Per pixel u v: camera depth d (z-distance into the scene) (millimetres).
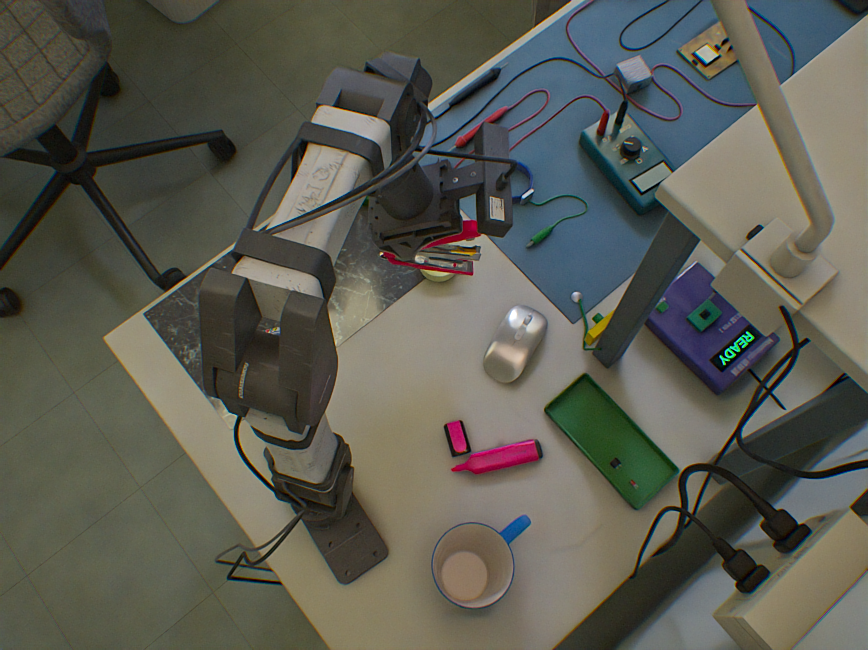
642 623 982
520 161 1097
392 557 914
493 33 2145
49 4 1211
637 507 914
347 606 896
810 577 547
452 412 974
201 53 2145
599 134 1069
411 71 713
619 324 863
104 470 1744
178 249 1934
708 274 999
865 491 671
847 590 544
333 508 858
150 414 1787
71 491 1729
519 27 2151
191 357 1006
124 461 1750
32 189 2005
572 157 1097
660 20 1177
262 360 575
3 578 1667
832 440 1046
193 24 2181
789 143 436
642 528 919
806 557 552
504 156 774
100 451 1759
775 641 533
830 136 592
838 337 535
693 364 962
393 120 630
